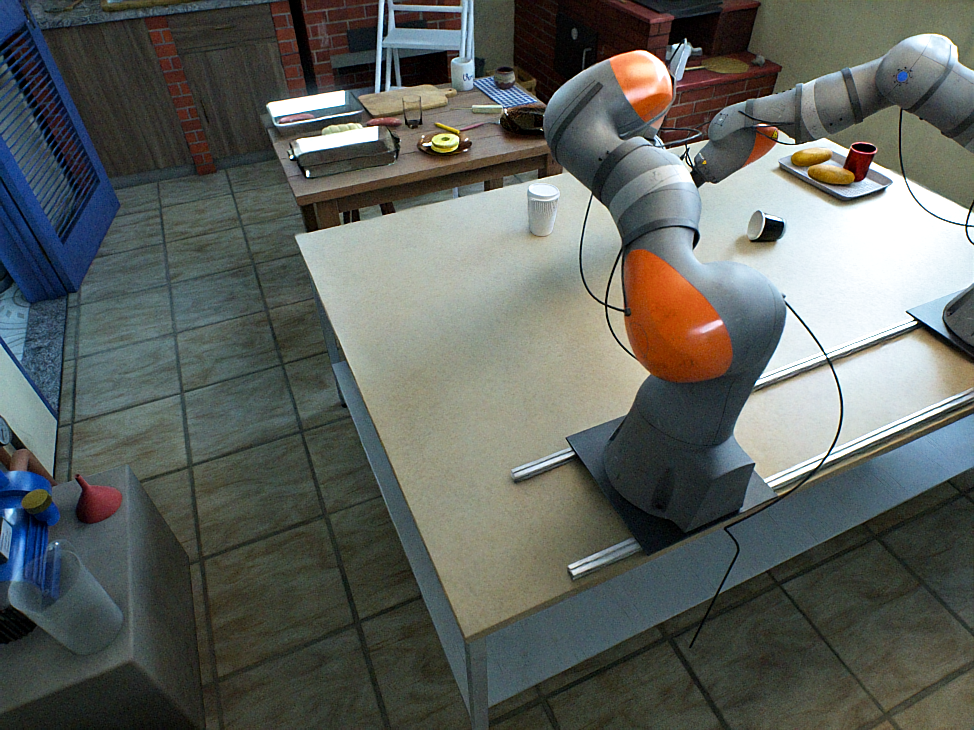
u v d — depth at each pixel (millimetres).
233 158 3721
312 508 2020
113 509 1476
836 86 1426
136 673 1264
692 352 873
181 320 2720
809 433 1291
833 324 1539
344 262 1757
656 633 1718
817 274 1689
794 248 1780
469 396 1378
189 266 3015
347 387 2094
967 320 1441
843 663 1658
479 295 1640
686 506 1077
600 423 1317
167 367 2507
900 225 1861
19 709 1185
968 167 2611
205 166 3659
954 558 1868
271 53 3427
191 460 2171
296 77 3556
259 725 1564
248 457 2174
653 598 1553
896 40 2732
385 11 3504
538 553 1102
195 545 1929
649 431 1061
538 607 1041
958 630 1713
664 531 1101
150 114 3378
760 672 1640
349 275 1712
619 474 1152
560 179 2093
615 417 1329
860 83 1420
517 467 1213
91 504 1449
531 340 1510
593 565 1062
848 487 1782
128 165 3492
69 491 1524
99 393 2407
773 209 1936
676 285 888
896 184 2040
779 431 1296
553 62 4074
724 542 1662
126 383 2444
